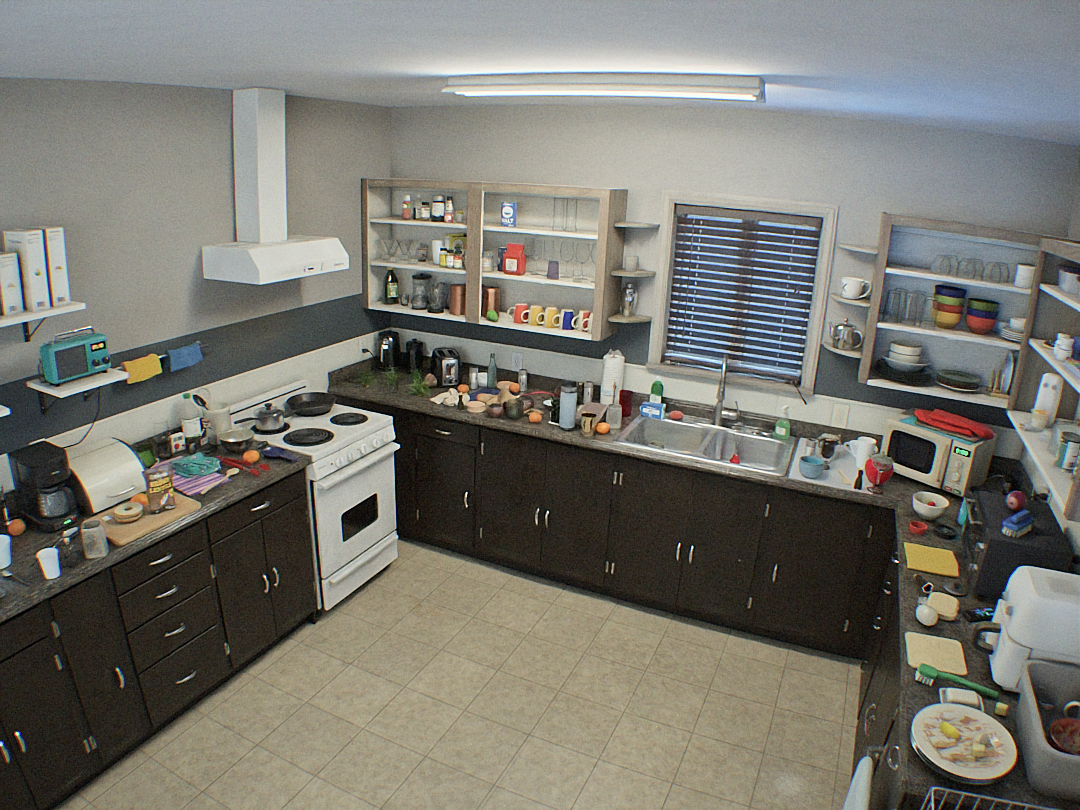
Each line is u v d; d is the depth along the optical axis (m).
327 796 2.384
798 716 2.890
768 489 3.165
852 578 3.092
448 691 2.994
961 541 2.511
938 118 2.666
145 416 2.943
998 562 2.107
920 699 1.712
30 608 1.951
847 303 3.359
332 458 3.239
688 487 3.318
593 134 3.662
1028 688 1.516
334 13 1.527
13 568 2.042
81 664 2.137
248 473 2.888
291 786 2.409
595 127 3.647
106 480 2.504
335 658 3.149
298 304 3.734
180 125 2.819
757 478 3.137
